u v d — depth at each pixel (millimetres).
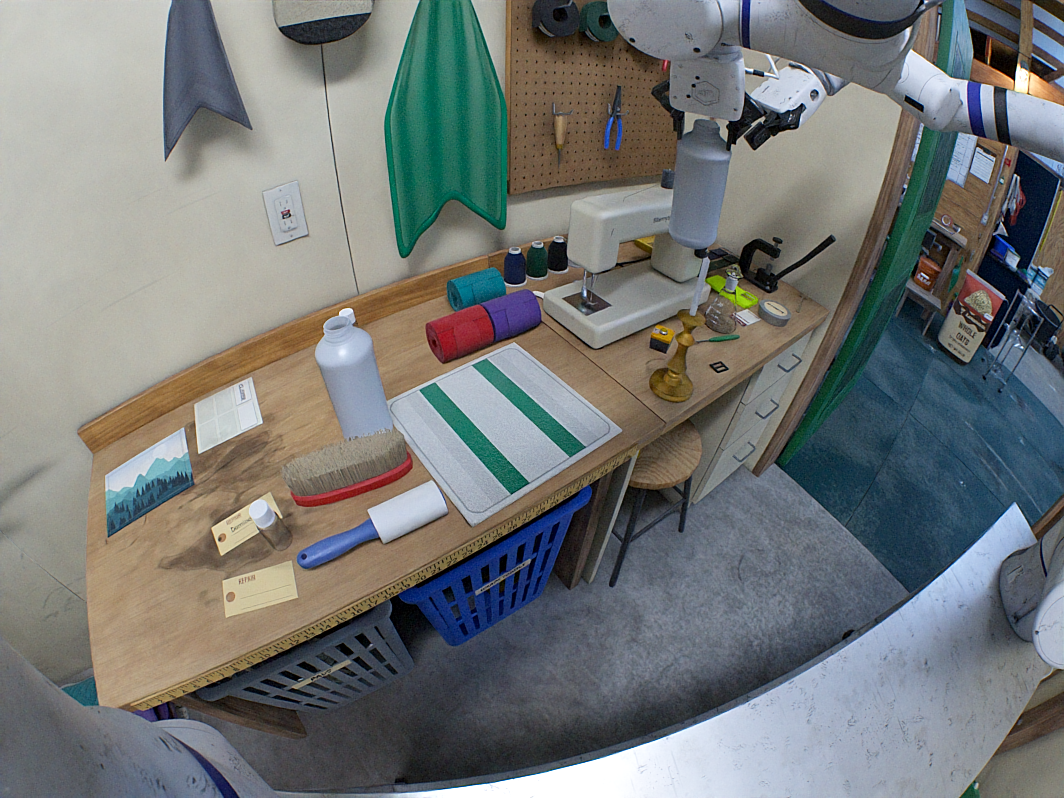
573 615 1286
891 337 2524
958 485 1569
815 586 1302
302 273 803
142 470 639
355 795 329
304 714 1009
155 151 470
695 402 795
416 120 685
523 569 1020
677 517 1535
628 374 844
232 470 659
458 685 1123
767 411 1348
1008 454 1703
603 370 854
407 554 576
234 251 683
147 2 278
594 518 1041
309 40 470
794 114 457
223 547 556
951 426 1881
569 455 697
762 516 1526
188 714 920
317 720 1002
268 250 727
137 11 277
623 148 1031
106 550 515
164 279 617
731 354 904
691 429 1211
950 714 314
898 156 717
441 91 671
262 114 556
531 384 811
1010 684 299
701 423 1294
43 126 282
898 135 684
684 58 270
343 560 563
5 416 463
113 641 412
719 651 1177
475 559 807
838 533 1449
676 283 993
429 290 1000
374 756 949
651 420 760
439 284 1006
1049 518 599
